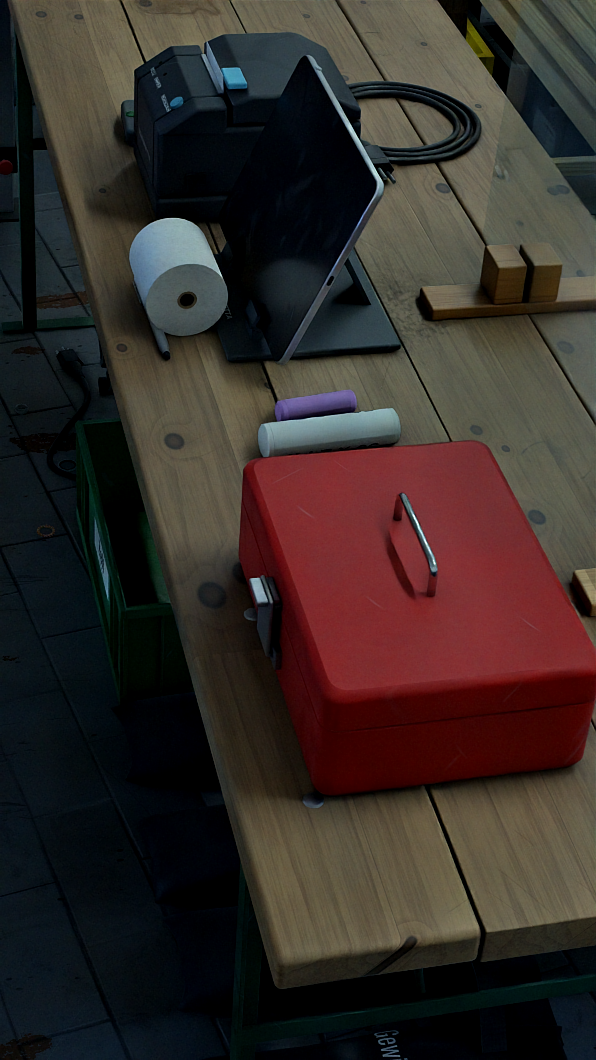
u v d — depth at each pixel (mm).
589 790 1185
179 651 2279
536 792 1180
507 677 1132
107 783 2222
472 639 1156
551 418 1517
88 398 2844
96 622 2449
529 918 1098
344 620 1162
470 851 1137
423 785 1180
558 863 1134
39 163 3456
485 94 2002
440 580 1199
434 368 1565
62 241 3234
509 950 1104
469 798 1172
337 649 1140
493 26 3595
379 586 1190
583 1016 1997
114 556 2290
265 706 1226
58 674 2366
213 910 1987
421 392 1535
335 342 1572
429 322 1623
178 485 1411
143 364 1540
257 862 1119
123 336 1572
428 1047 1836
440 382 1548
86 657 2394
